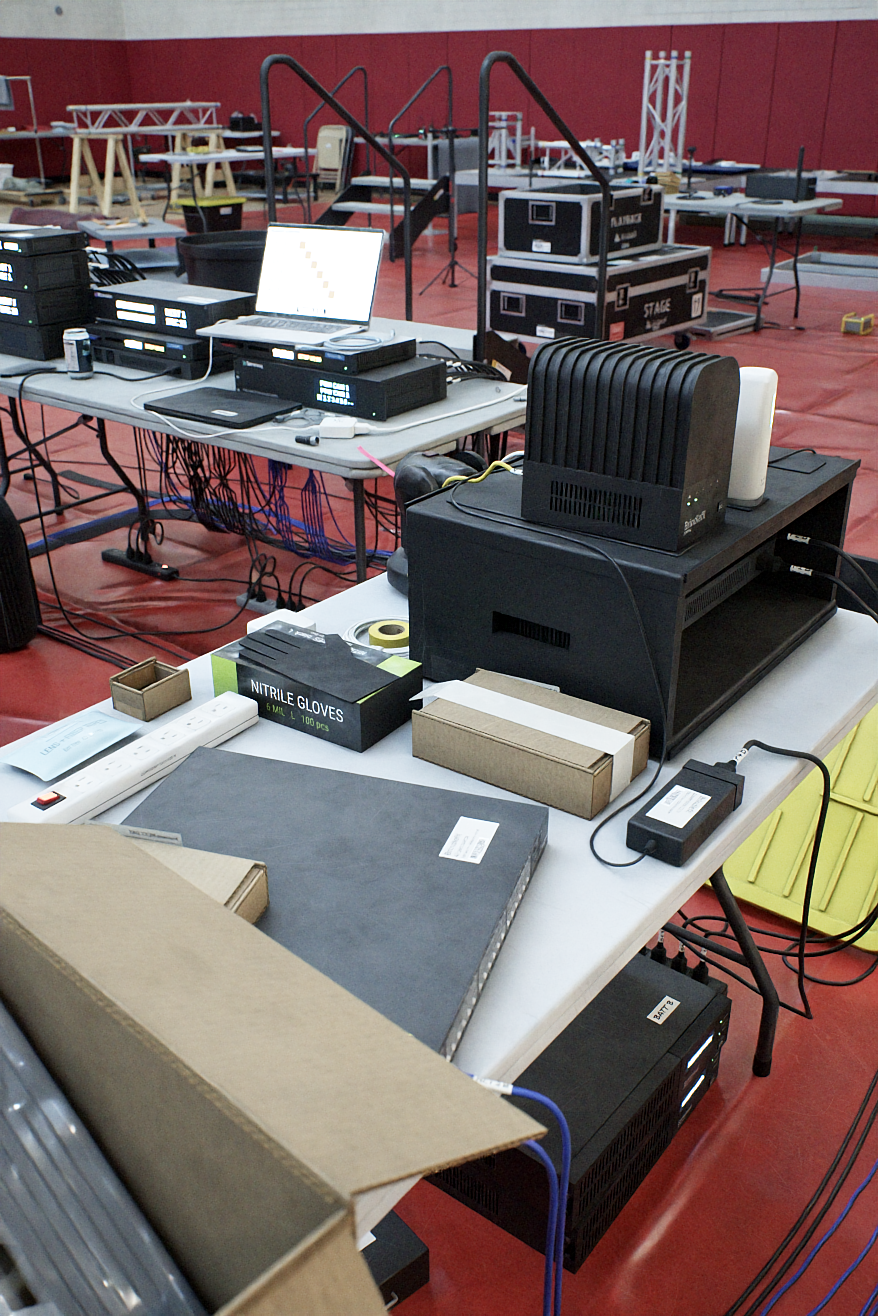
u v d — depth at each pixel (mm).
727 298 8382
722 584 1592
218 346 2971
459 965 997
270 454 2605
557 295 6240
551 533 1373
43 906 754
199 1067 608
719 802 1238
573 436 1343
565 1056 1721
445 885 1095
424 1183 1733
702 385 1257
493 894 1083
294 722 1441
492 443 3218
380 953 1011
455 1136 636
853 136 12184
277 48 16255
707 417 1292
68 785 1274
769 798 1326
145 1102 665
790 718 1467
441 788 1244
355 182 10850
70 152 17093
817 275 8999
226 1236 647
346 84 15771
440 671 1532
